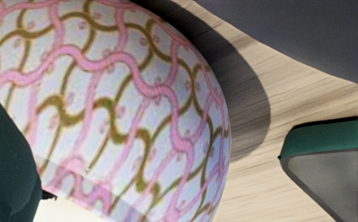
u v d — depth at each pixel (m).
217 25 0.192
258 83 0.208
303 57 0.127
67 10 0.176
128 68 0.172
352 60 0.121
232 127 0.231
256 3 0.116
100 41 0.172
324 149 0.206
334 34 0.116
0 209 0.094
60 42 0.170
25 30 0.172
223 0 0.120
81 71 0.168
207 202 0.187
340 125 0.206
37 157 0.164
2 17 0.176
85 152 0.165
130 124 0.168
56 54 0.168
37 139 0.163
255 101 0.215
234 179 0.258
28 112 0.164
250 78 0.207
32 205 0.102
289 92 0.207
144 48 0.176
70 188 0.163
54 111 0.164
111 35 0.174
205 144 0.182
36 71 0.167
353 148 0.201
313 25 0.115
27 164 0.097
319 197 0.230
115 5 0.182
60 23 0.173
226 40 0.196
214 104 0.188
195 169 0.179
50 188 0.162
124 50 0.173
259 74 0.204
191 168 0.178
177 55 0.182
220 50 0.201
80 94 0.166
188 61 0.184
